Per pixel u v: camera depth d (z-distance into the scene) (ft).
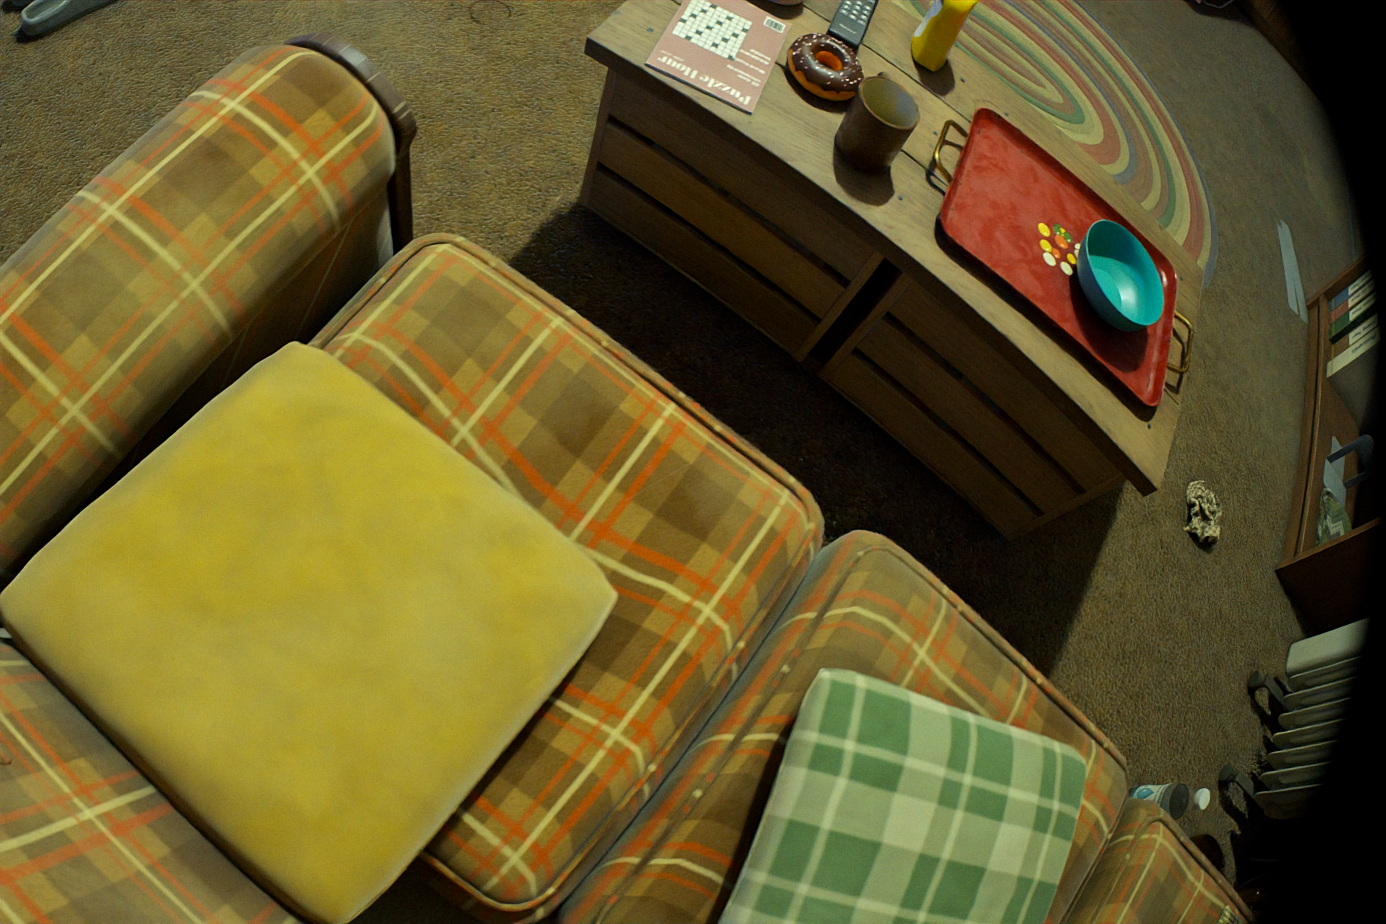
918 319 3.222
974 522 3.888
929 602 2.377
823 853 1.887
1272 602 3.544
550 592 2.185
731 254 4.218
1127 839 2.096
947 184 3.046
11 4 5.337
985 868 1.802
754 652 2.497
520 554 2.227
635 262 4.419
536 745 2.337
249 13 5.126
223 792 1.849
